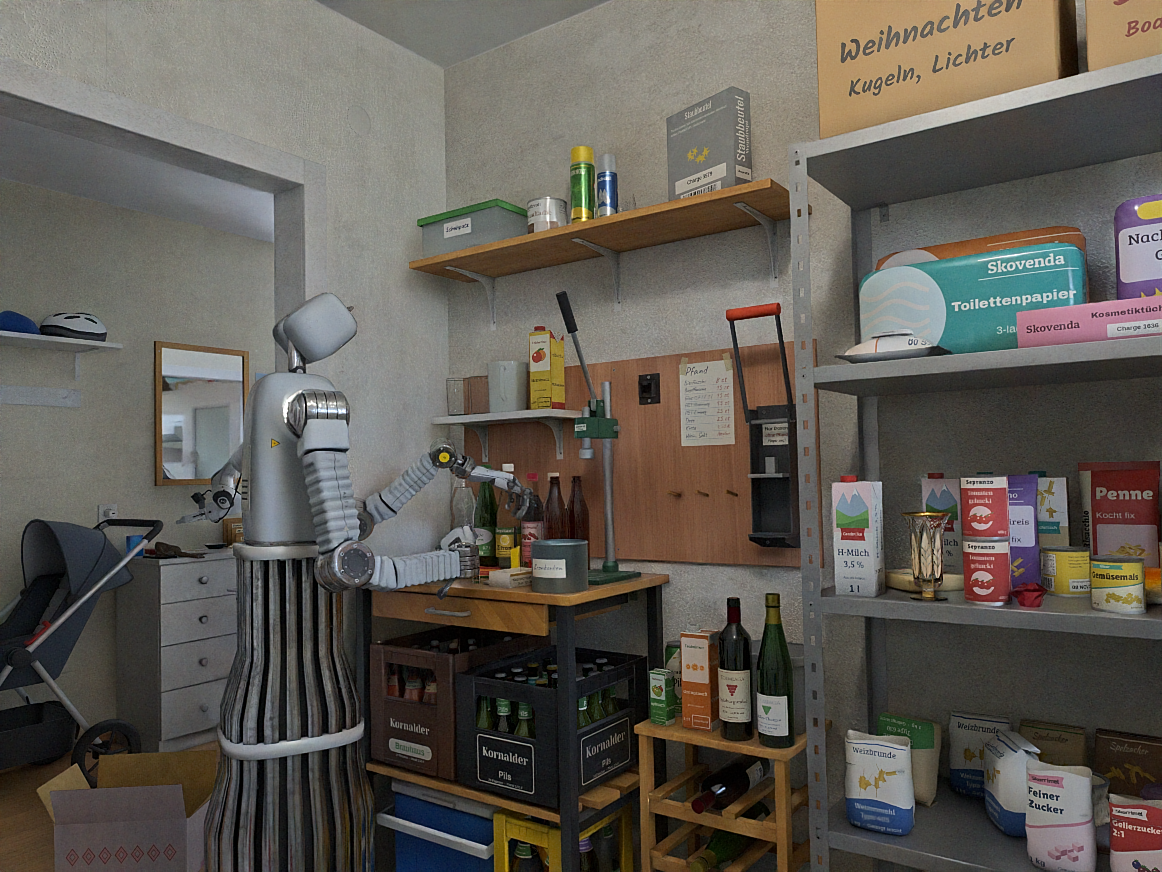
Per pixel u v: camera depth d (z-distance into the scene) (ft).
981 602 4.717
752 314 6.341
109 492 12.829
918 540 4.920
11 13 5.605
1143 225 4.589
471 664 6.969
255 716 5.600
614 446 7.553
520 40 8.328
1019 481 5.120
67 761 11.937
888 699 6.179
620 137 7.624
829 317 6.483
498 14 7.903
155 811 8.190
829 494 6.459
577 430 6.928
